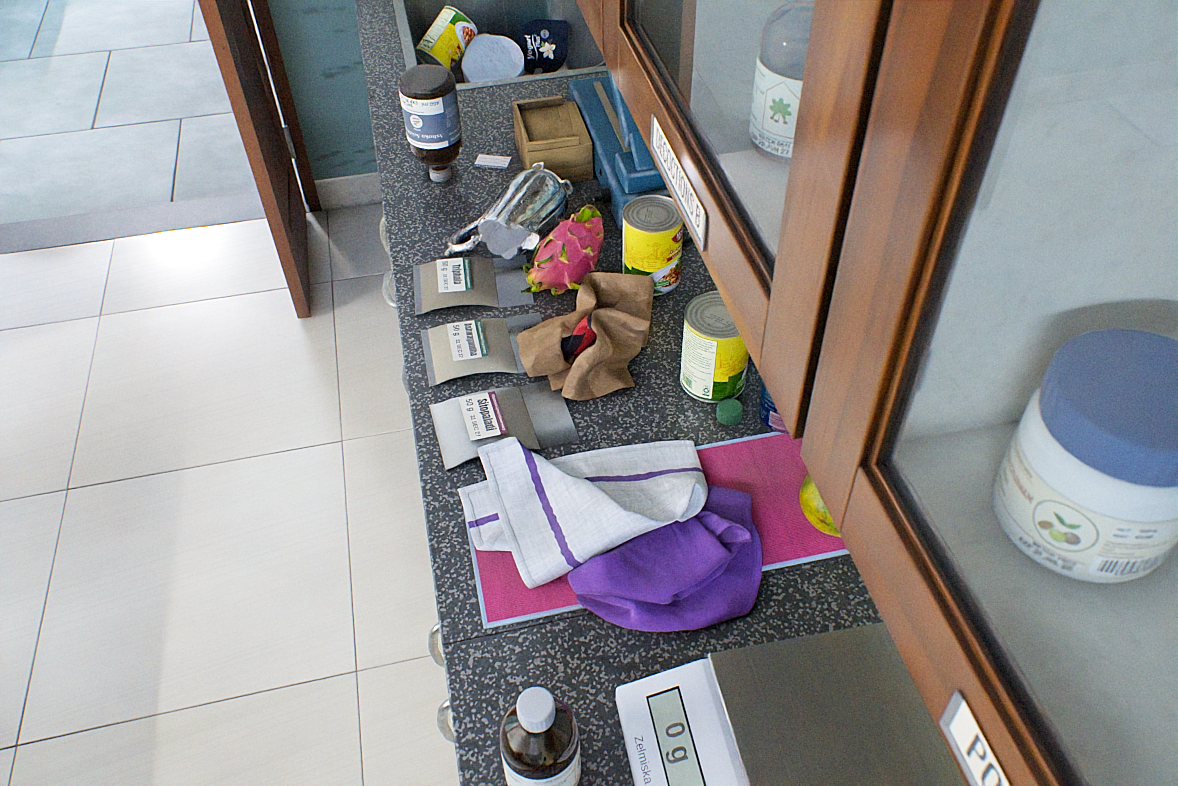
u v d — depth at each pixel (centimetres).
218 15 200.8
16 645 193.7
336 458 225.7
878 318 37.3
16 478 223.3
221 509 216.0
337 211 293.6
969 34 28.5
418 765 175.0
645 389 113.8
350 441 229.2
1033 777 32.4
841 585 94.8
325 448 228.0
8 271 275.9
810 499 96.3
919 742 77.5
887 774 75.8
